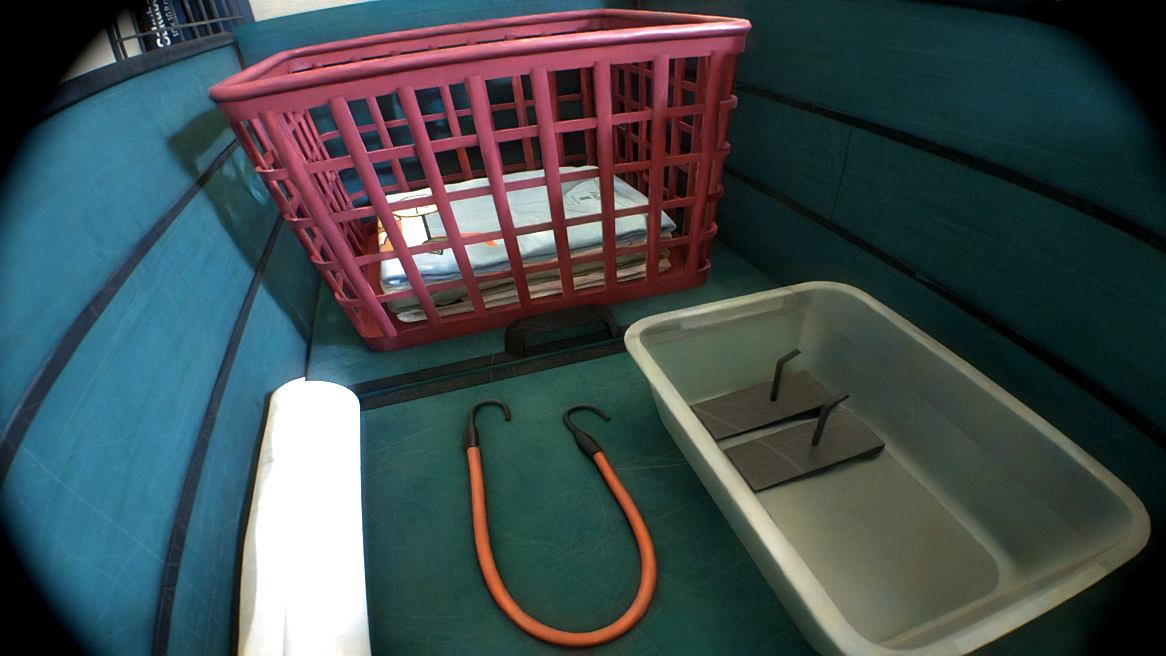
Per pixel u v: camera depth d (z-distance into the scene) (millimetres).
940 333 359
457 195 388
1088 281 250
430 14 561
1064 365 274
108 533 186
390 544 317
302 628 223
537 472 356
